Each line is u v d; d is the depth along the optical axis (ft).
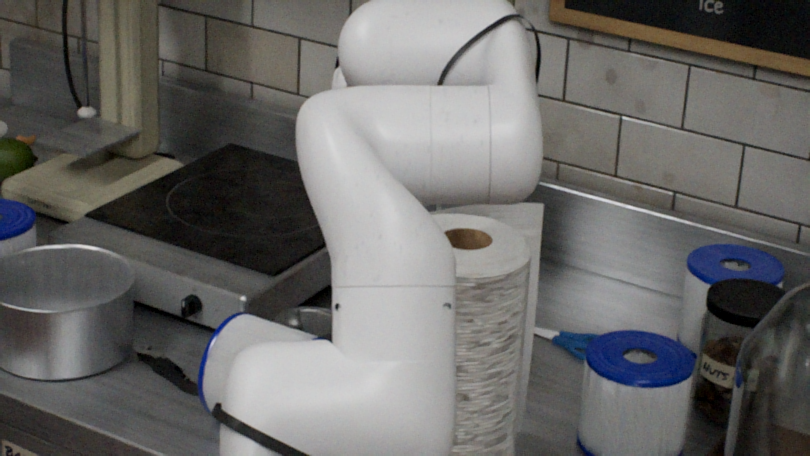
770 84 6.211
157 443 5.475
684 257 6.545
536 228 5.192
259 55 7.430
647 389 5.317
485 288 4.676
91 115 7.044
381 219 3.645
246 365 3.636
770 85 6.211
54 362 5.770
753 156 6.341
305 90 7.360
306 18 7.229
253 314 6.068
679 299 6.608
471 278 4.651
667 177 6.562
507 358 4.825
